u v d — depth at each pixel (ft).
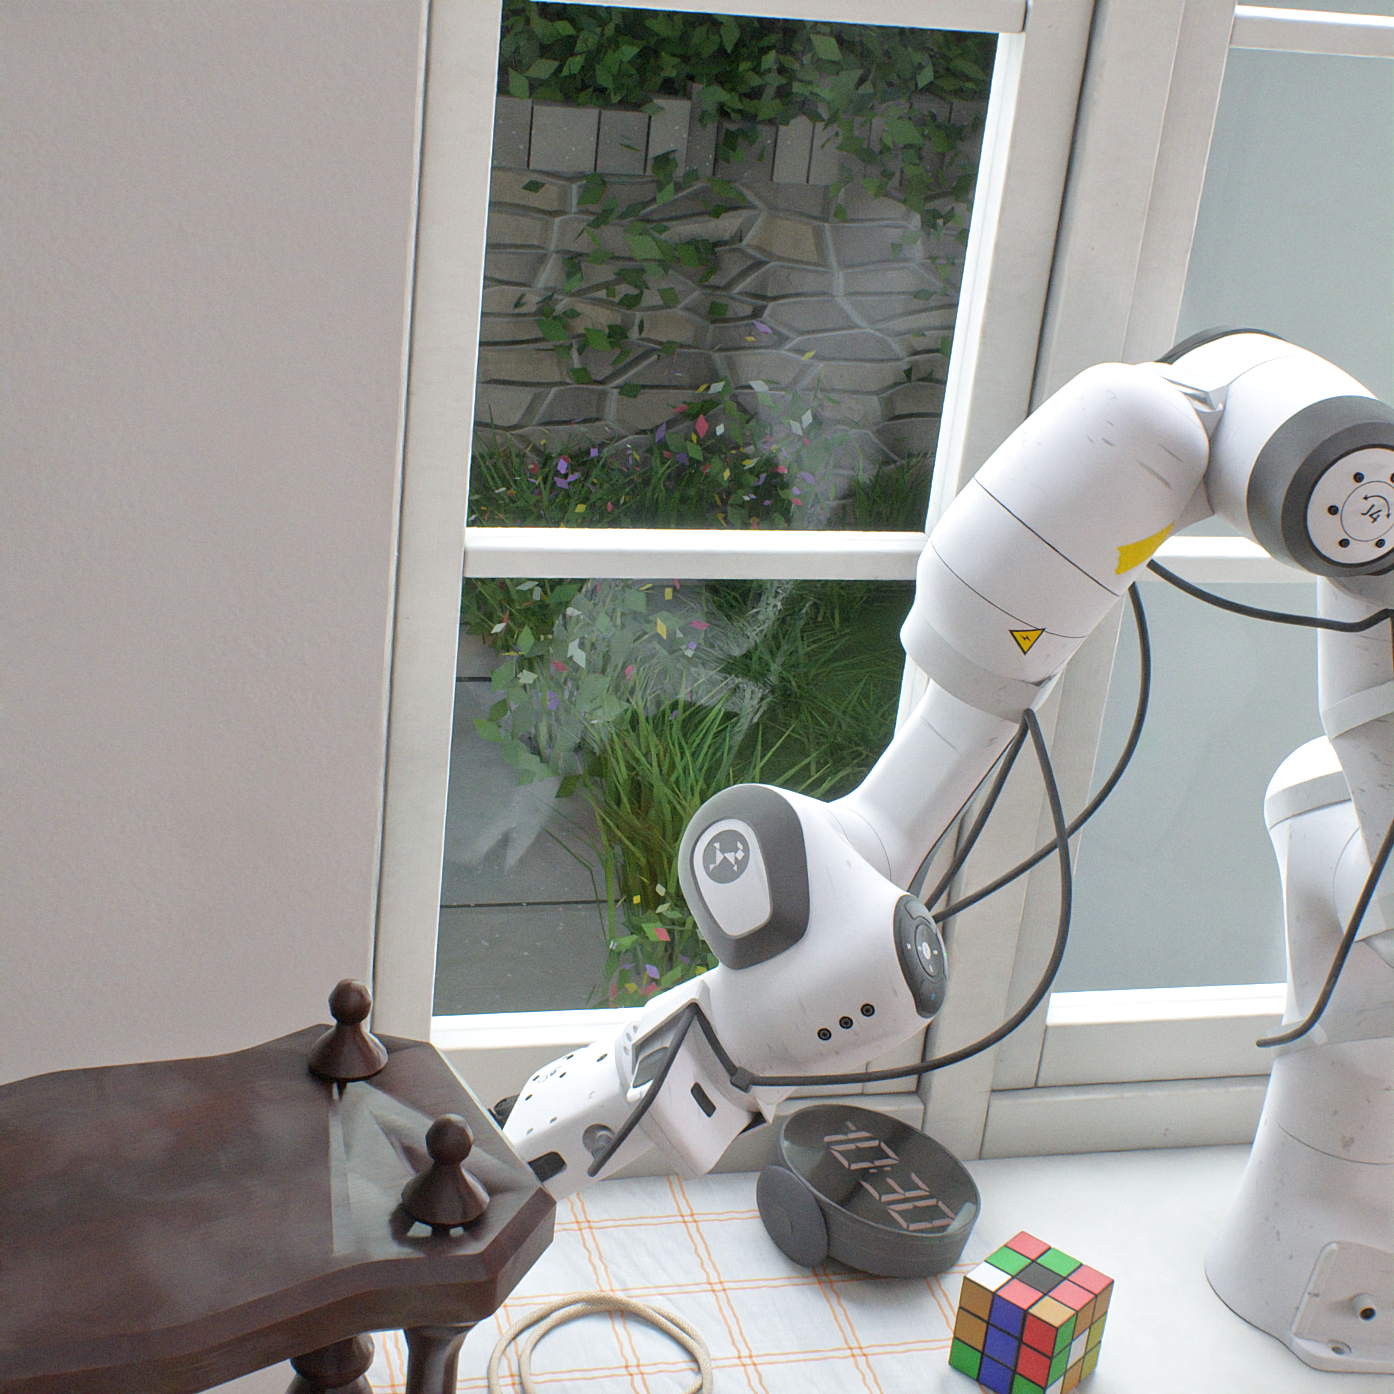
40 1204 2.989
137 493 3.625
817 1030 4.443
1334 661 4.773
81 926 3.897
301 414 3.637
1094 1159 5.884
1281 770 5.297
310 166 3.488
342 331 3.600
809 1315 5.206
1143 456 4.333
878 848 4.800
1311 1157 5.191
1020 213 4.900
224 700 3.797
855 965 4.413
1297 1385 5.157
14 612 3.654
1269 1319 5.305
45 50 3.334
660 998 4.673
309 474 3.679
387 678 4.930
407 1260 2.962
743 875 4.520
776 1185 5.350
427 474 4.818
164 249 3.486
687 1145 4.441
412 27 3.443
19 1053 3.964
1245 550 5.413
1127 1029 5.844
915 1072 4.384
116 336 3.520
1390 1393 5.164
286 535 3.710
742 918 4.504
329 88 3.449
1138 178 4.882
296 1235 2.983
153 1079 3.268
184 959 3.967
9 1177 3.033
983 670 4.513
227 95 3.419
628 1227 5.433
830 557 5.131
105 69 3.364
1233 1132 6.003
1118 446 4.332
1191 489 4.425
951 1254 5.343
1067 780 5.499
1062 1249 5.527
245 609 3.743
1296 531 4.275
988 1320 4.991
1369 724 4.755
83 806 3.812
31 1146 3.099
